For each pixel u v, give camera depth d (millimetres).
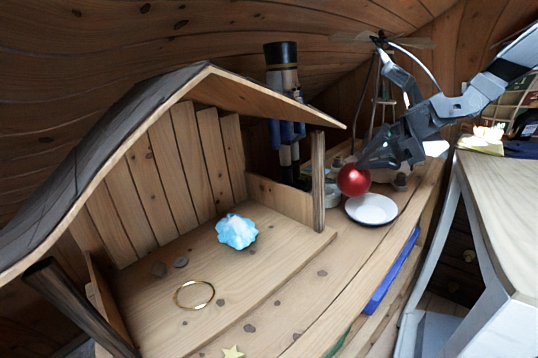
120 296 314
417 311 830
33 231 127
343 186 402
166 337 257
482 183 385
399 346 720
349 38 503
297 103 258
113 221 347
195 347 247
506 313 208
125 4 235
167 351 238
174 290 333
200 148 440
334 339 258
